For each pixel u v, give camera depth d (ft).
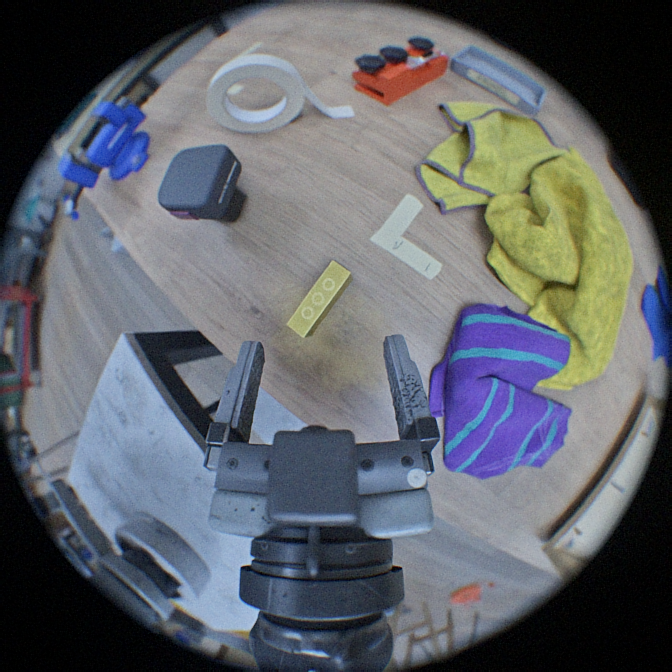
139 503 0.724
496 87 0.501
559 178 0.438
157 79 2.843
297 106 0.581
